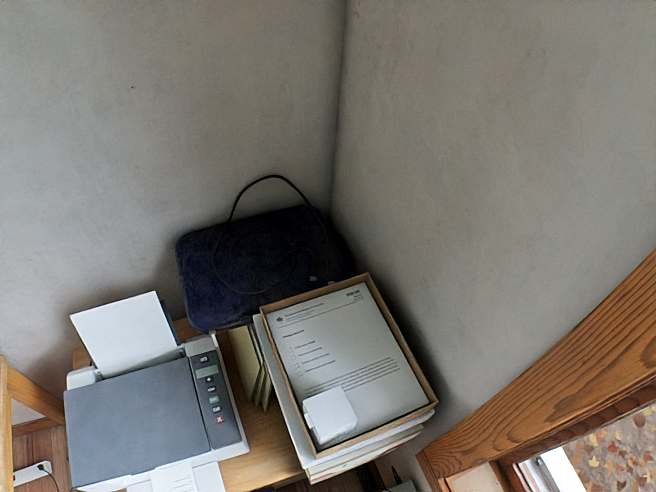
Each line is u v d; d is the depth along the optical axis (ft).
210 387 2.905
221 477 2.925
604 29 0.846
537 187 1.262
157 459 2.546
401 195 2.237
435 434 2.633
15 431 4.464
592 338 1.105
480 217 1.613
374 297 2.707
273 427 3.218
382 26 1.880
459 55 1.427
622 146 0.913
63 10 1.583
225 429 2.734
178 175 2.681
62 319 3.288
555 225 1.229
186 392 2.875
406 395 2.286
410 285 2.438
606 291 1.084
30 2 1.478
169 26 1.890
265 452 3.083
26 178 2.162
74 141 2.144
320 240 3.110
